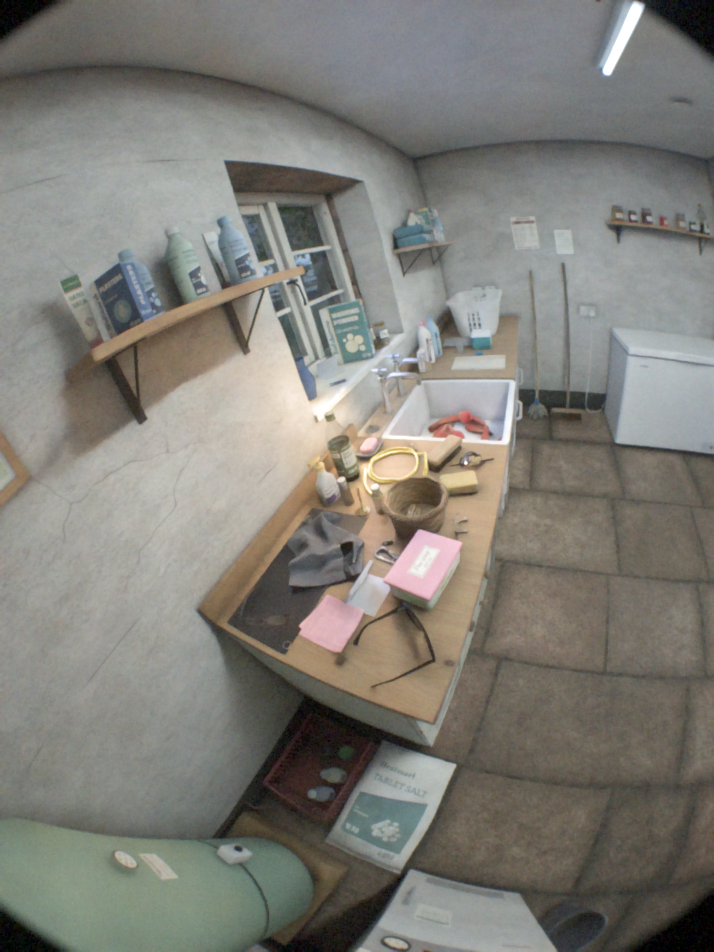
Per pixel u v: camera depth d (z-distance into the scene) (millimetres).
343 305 1360
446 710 1070
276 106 680
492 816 701
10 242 271
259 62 428
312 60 475
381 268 1569
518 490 2070
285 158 802
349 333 1441
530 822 620
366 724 1190
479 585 688
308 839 770
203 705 762
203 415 748
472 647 1355
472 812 743
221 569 833
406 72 601
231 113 559
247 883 367
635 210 1271
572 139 1141
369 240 1481
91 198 374
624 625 1116
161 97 363
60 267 381
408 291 1809
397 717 603
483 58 445
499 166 1608
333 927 375
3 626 337
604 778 630
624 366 1720
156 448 648
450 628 627
